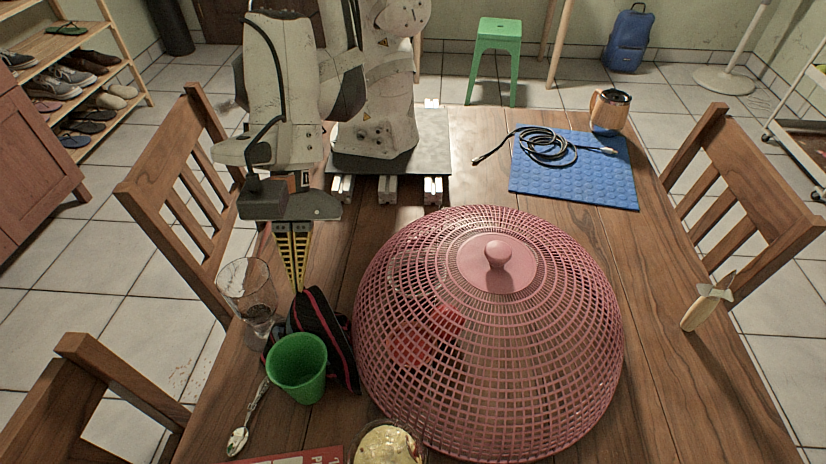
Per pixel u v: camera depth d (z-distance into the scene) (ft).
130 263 5.893
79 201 6.700
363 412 2.113
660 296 2.623
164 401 2.287
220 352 2.327
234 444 1.996
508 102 9.066
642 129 8.405
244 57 1.606
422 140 3.493
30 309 5.355
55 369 1.786
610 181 3.371
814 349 5.097
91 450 1.926
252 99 1.638
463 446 1.865
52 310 5.348
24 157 5.577
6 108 5.283
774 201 2.713
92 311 5.345
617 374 2.038
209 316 5.317
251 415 2.096
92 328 5.178
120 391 2.072
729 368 2.297
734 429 2.076
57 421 1.764
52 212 6.577
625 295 2.633
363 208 3.140
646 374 2.269
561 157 3.584
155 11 9.643
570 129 3.912
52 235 6.239
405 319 1.951
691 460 1.977
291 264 1.876
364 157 3.323
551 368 2.286
